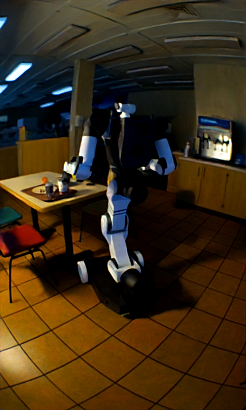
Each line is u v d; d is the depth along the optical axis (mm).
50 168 4104
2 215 1906
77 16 1617
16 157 5102
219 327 1138
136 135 1097
